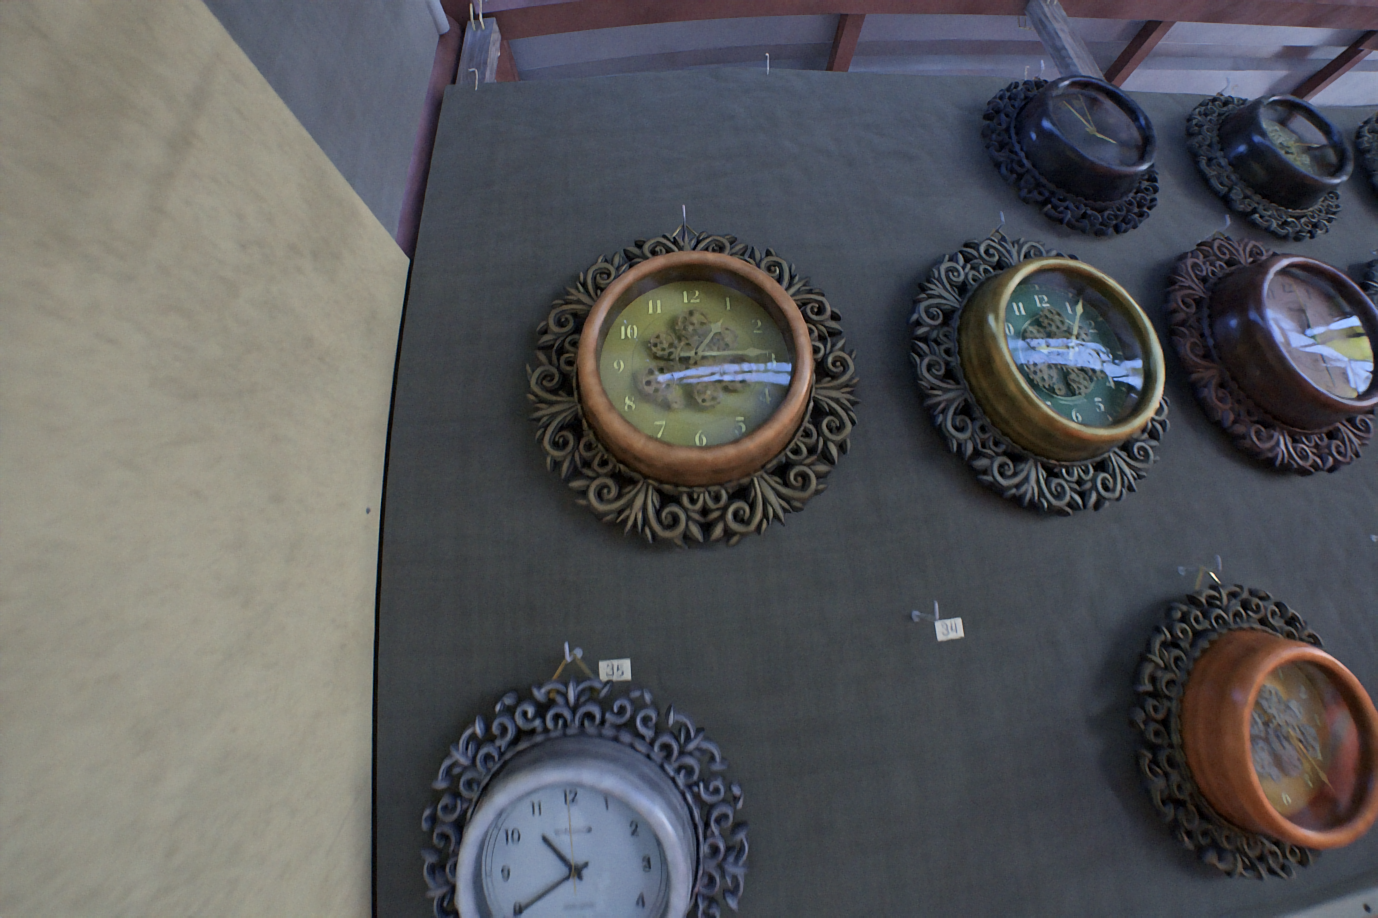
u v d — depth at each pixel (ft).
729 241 1.712
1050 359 1.579
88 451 0.664
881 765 1.355
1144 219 1.903
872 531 1.555
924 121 2.100
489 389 1.640
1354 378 1.589
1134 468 1.561
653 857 1.106
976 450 1.571
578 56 3.419
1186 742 1.271
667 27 3.336
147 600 0.737
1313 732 1.240
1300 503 1.635
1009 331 1.597
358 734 1.254
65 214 0.638
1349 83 4.685
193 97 0.854
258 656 0.959
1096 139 1.882
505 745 1.233
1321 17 2.941
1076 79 1.873
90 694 0.632
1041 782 1.345
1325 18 2.951
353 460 1.380
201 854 0.762
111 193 0.705
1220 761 1.186
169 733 0.743
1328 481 1.668
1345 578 1.555
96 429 0.677
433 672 1.377
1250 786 1.122
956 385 1.596
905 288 1.817
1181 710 1.304
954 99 2.161
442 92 2.153
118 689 0.672
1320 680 1.268
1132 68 4.033
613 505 1.457
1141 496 1.620
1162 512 1.605
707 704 1.392
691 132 2.011
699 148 1.984
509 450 1.584
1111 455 1.562
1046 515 1.587
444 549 1.482
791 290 1.652
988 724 1.392
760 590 1.494
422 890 1.204
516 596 1.455
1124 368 1.588
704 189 1.918
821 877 1.262
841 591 1.500
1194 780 1.257
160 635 0.752
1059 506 1.510
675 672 1.415
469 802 1.198
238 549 0.940
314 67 1.313
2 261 0.561
